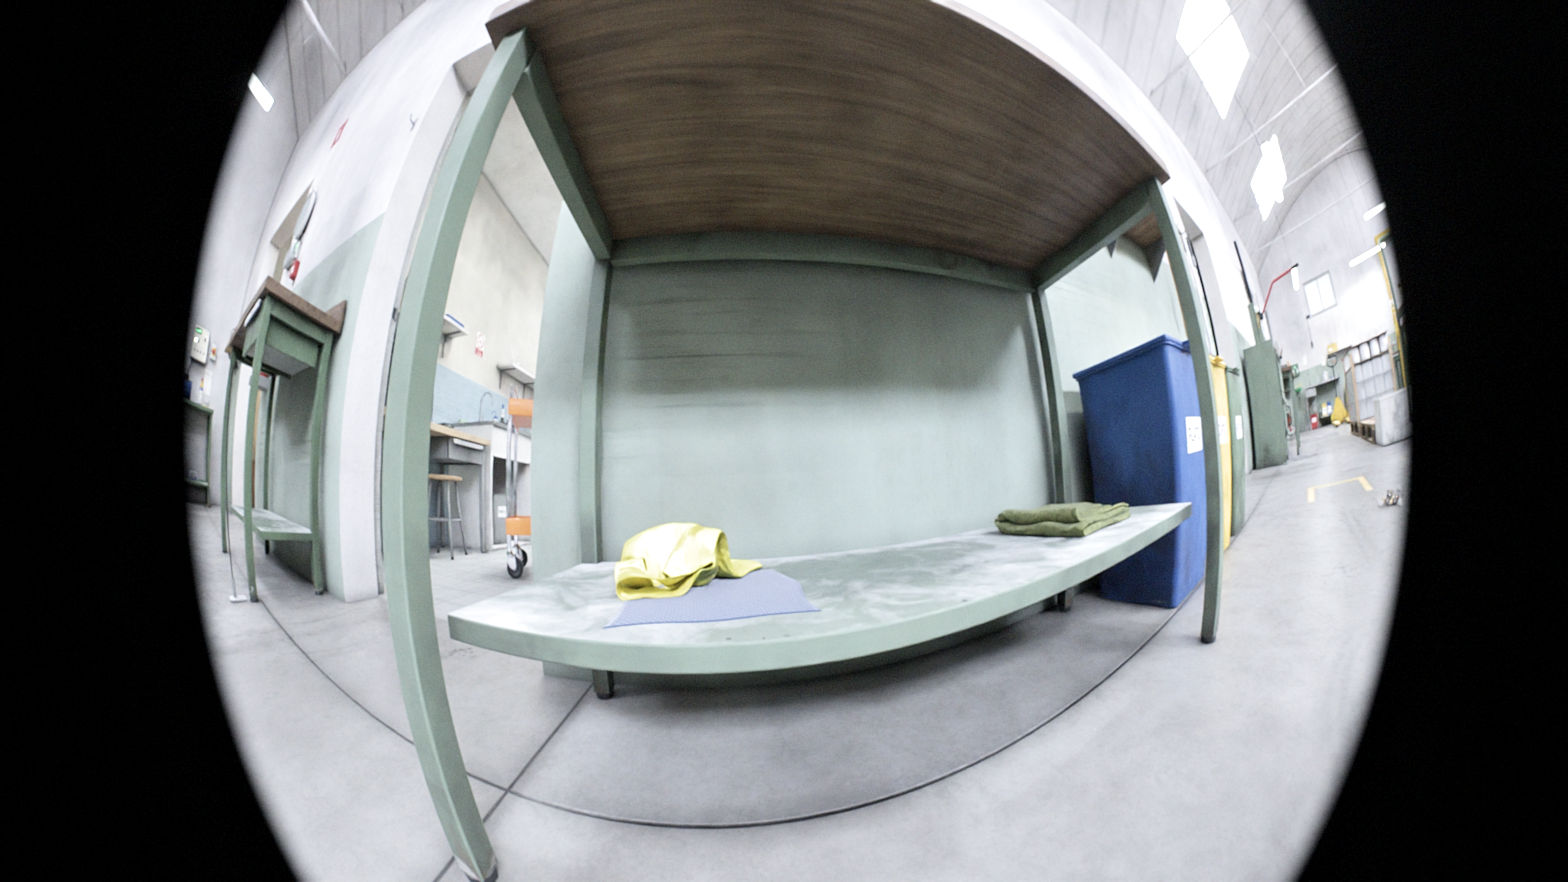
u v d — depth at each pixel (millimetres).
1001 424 922
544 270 3934
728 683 731
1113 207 588
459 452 1845
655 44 354
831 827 336
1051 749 359
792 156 597
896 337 897
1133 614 626
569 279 779
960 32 343
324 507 488
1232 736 135
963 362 923
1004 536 675
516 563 1522
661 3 299
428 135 798
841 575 545
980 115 477
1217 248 1914
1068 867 171
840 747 504
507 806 258
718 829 333
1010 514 682
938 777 392
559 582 472
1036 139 493
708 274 838
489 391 2876
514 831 226
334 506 510
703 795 393
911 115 502
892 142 563
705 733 549
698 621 352
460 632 245
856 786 408
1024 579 366
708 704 651
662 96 439
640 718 570
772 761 478
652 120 477
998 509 889
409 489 188
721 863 279
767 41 381
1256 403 1492
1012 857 221
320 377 473
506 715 453
